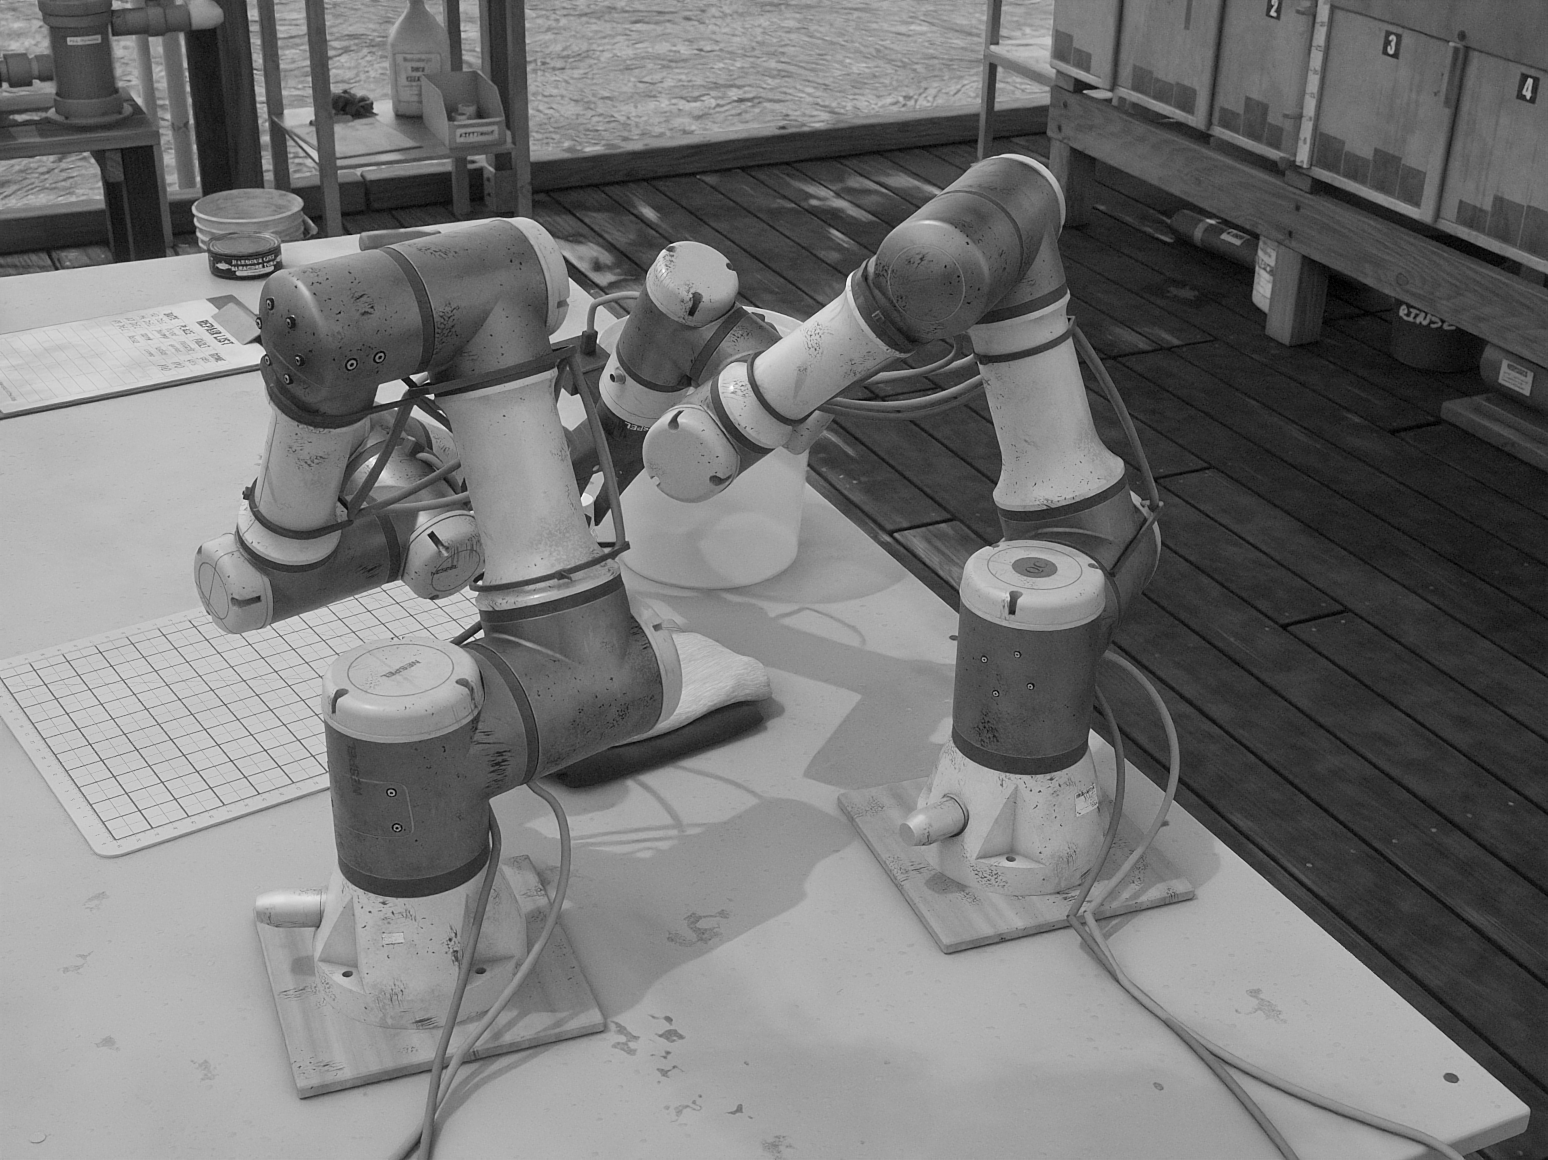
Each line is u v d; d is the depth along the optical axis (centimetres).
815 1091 117.3
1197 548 373.8
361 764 114.1
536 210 545.1
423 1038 119.3
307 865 135.7
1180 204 561.3
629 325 147.2
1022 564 129.2
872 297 125.1
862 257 516.0
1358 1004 125.1
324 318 111.2
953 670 160.3
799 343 130.0
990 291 122.6
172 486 187.3
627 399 150.3
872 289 125.4
